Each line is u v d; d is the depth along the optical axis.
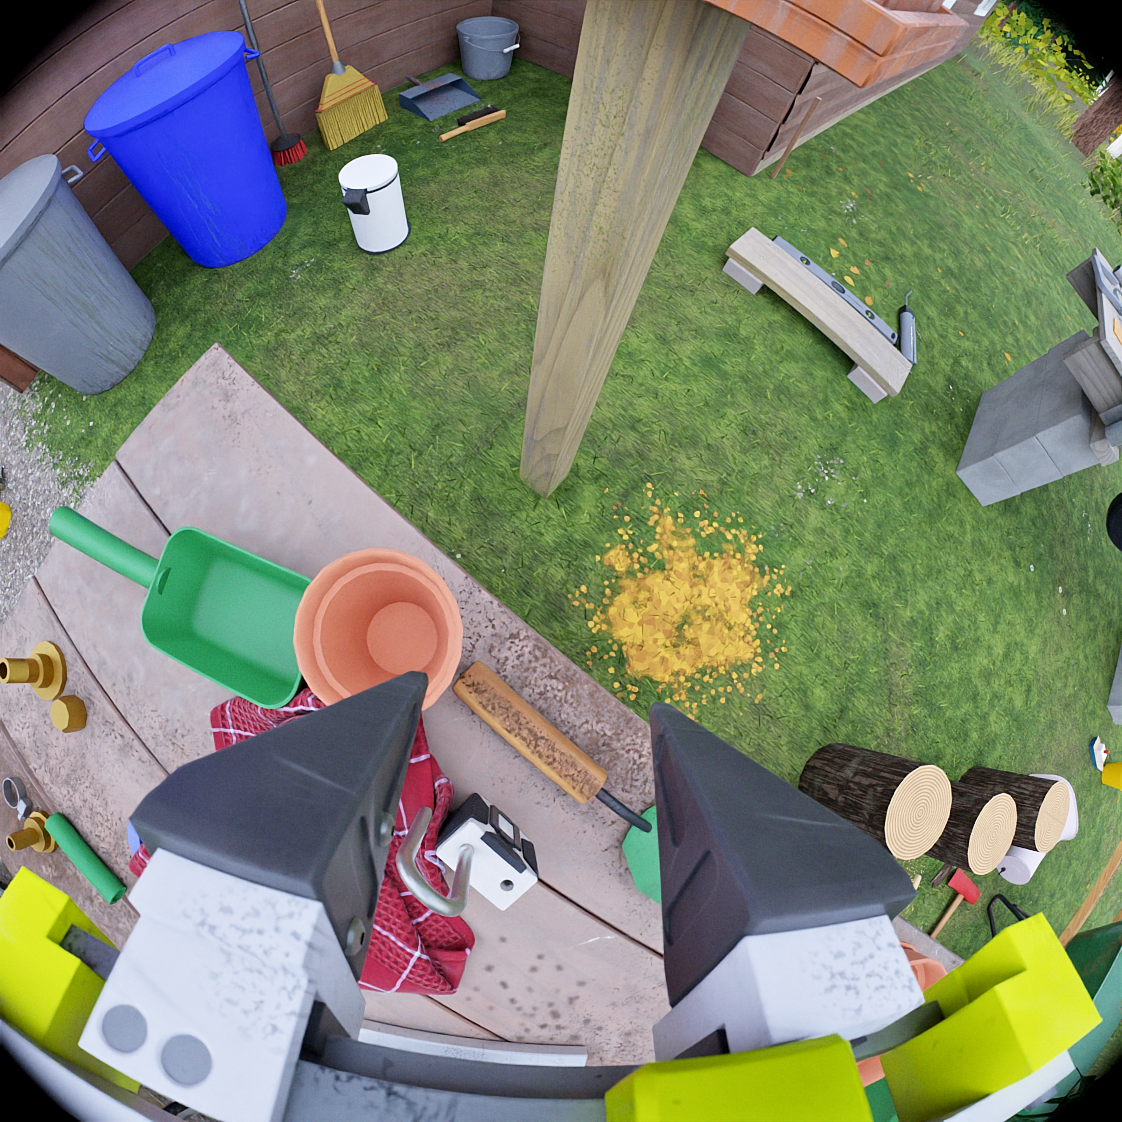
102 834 0.264
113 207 0.953
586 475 1.277
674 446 1.325
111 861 0.261
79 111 0.582
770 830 0.062
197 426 0.331
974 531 1.449
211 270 1.238
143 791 0.279
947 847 0.951
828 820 0.065
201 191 0.918
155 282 1.205
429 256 1.334
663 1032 0.058
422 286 1.313
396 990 0.263
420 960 0.270
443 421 1.248
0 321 0.625
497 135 1.472
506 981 0.295
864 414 1.448
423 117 1.449
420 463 1.222
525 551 1.224
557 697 0.337
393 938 0.275
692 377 1.372
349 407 1.225
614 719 0.339
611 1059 0.289
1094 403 0.842
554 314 0.584
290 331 1.238
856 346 1.371
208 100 0.686
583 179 0.370
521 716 0.303
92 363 0.987
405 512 1.200
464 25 1.333
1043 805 0.933
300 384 1.217
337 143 1.361
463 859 0.230
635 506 1.281
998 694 1.363
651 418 1.330
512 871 0.252
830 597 1.317
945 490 1.455
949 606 1.380
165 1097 0.722
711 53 0.227
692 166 1.563
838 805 1.032
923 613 1.359
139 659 0.297
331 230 1.312
